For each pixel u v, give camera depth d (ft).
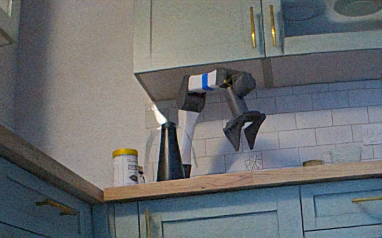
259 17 7.172
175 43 7.143
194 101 7.107
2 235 3.836
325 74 7.856
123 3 8.348
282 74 7.710
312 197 6.033
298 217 6.004
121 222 5.977
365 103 8.132
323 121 8.090
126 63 8.212
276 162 8.005
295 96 8.134
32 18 8.317
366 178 6.067
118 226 5.971
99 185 7.964
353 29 8.205
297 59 7.269
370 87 8.166
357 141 8.057
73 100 8.131
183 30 7.169
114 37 8.269
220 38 7.156
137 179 6.143
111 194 5.882
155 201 6.010
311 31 8.193
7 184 4.032
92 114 8.103
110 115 8.103
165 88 7.703
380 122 8.098
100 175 7.984
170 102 8.107
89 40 8.262
